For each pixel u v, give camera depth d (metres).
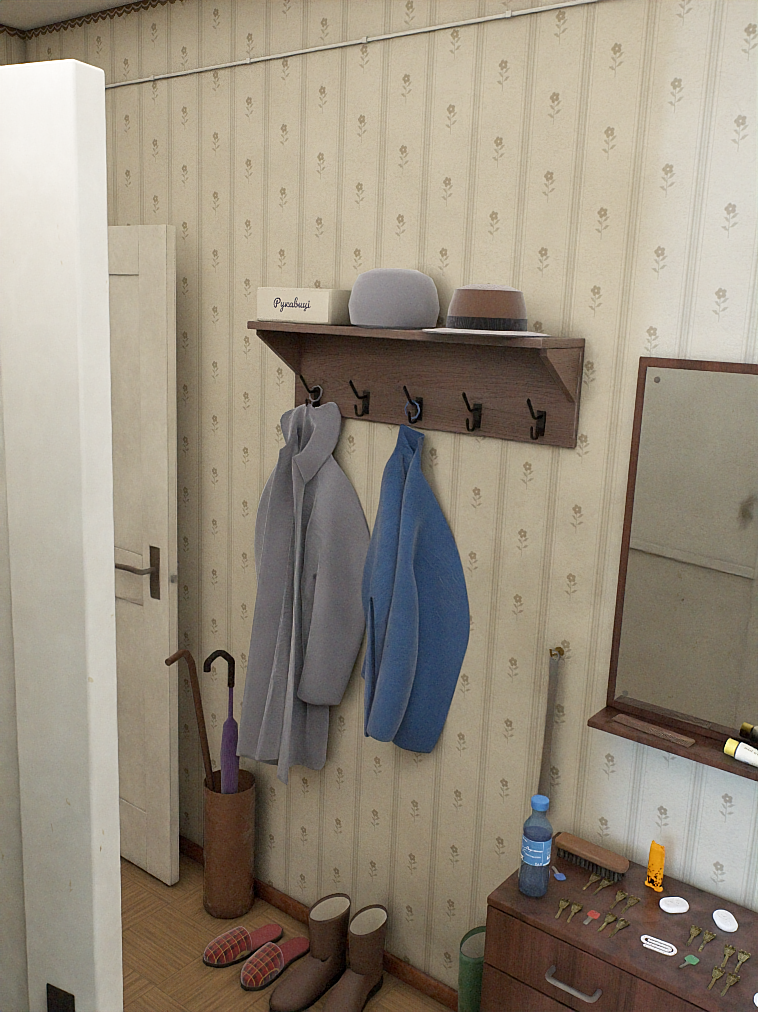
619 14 1.852
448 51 2.101
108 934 0.944
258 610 2.516
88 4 2.751
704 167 1.793
